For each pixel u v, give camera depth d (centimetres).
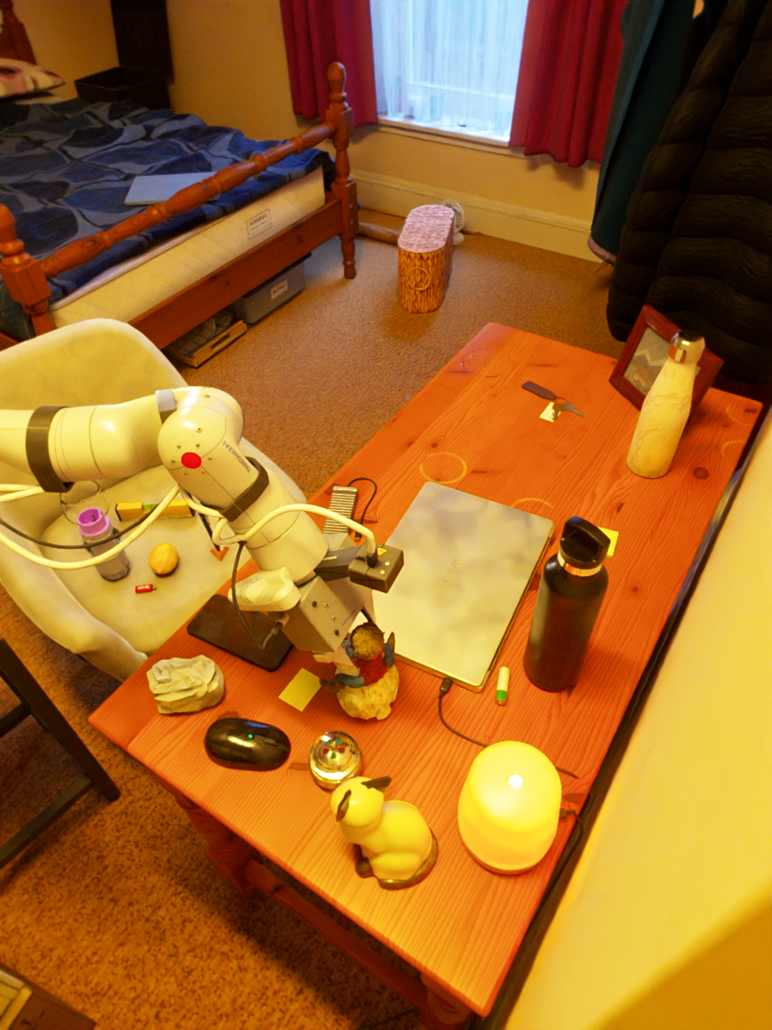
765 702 14.8
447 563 101.6
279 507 67.8
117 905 140.9
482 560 101.9
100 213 242.3
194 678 85.4
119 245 225.8
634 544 105.7
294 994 129.7
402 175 357.2
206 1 357.1
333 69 258.9
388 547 68.2
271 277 284.4
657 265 143.2
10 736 167.2
